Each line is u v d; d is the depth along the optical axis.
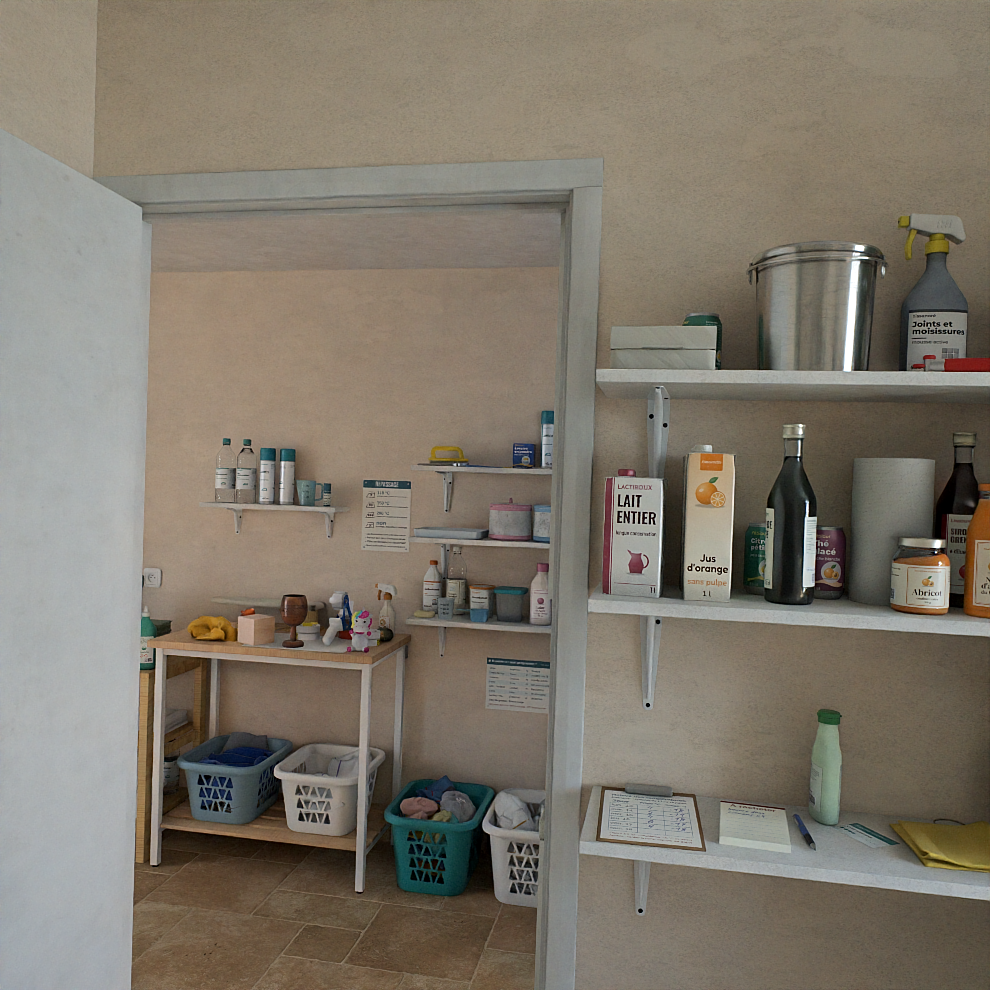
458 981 2.697
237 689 3.842
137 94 1.717
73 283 1.513
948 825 1.387
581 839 1.317
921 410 1.446
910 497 1.329
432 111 1.602
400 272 3.683
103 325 1.602
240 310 3.825
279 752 3.569
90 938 1.630
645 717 1.537
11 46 1.514
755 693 1.501
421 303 3.667
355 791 3.349
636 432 1.536
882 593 1.340
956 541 1.347
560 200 1.594
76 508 1.543
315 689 3.772
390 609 3.583
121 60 1.723
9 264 1.359
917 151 1.444
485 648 3.626
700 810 1.451
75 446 1.534
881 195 1.455
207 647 3.312
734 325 1.502
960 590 1.344
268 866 3.439
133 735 1.803
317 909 3.111
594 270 1.534
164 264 3.745
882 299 1.456
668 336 1.311
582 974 1.562
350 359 3.729
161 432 3.903
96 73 1.734
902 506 1.330
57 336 1.477
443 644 3.657
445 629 3.655
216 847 3.596
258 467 3.814
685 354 1.306
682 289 1.519
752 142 1.494
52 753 1.502
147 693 3.418
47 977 1.511
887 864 1.264
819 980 1.485
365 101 1.627
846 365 1.280
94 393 1.583
